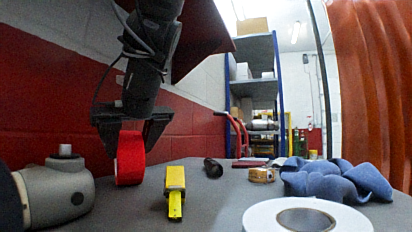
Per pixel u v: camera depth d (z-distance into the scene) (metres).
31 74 0.221
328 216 0.089
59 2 0.252
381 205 0.159
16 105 0.198
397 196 0.168
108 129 0.243
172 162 0.623
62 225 0.138
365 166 0.205
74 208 0.147
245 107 1.968
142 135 0.331
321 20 4.077
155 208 0.219
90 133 0.341
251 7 3.949
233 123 1.019
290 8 3.811
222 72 1.483
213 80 1.222
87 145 0.332
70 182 0.150
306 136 5.775
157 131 0.323
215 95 1.253
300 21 4.290
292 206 0.113
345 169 0.257
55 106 0.267
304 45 5.626
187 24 0.519
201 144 0.962
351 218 0.080
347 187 0.177
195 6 0.433
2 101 0.176
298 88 6.044
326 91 0.659
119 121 0.252
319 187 0.196
